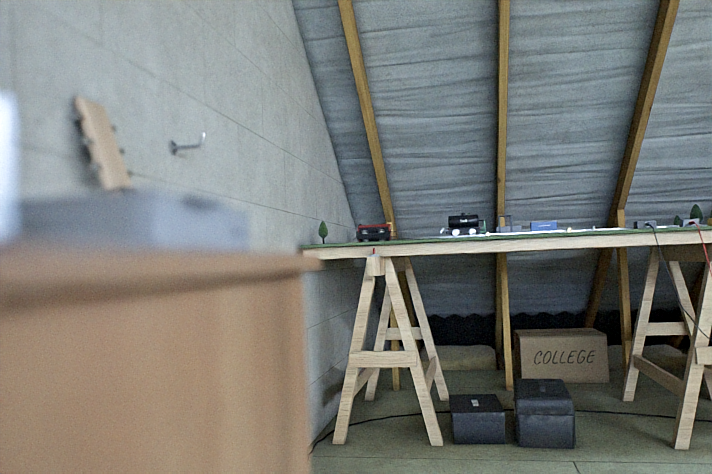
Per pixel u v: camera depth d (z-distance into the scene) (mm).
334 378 2855
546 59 2558
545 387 2423
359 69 2555
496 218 3400
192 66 1504
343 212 3245
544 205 3299
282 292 685
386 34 2520
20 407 284
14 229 545
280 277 681
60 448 309
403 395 3197
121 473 361
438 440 2311
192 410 455
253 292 594
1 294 251
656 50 2391
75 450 321
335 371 2882
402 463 2127
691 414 2150
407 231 3575
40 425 296
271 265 589
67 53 1027
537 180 3148
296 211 2356
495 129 2894
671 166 2997
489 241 2216
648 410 2696
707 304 2151
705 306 2152
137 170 1229
